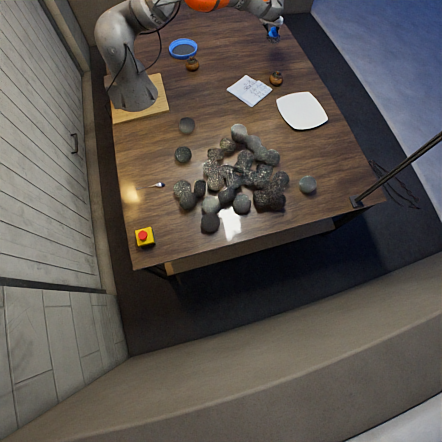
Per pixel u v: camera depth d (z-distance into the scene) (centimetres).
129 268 172.5
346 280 174.4
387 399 51.4
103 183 191.3
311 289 172.0
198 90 130.5
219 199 105.9
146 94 118.2
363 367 53.6
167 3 77.5
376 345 55.1
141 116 122.5
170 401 57.5
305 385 52.3
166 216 108.4
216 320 164.3
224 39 144.9
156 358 126.1
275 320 142.7
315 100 128.9
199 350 118.0
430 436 43.5
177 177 114.1
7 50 108.7
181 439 48.2
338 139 123.8
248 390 52.3
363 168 119.2
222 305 167.3
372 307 90.5
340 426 49.6
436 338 55.6
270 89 130.3
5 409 56.9
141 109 122.4
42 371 75.7
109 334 136.5
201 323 163.4
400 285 112.1
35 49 139.7
